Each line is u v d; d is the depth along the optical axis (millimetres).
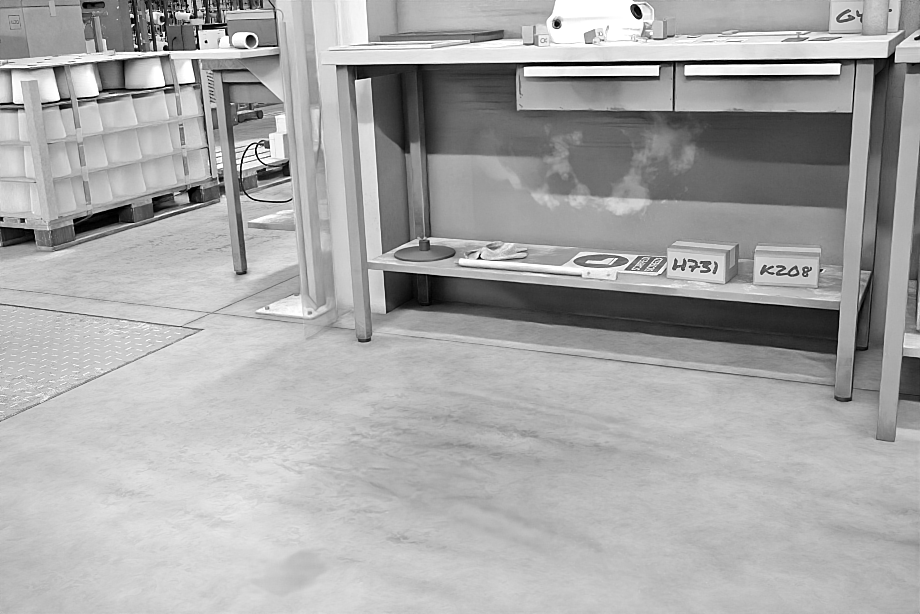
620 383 2834
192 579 1952
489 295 3586
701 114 3096
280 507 2217
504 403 2729
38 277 4251
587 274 2984
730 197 3126
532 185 3401
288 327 3451
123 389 2949
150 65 5170
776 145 3025
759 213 3101
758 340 3128
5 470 2456
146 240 4850
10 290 4068
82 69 4771
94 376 3067
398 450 2472
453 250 3344
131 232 5039
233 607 1855
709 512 2118
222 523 2159
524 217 3445
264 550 2045
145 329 3496
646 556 1964
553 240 3422
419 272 3207
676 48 2558
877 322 3037
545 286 3481
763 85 2520
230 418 2708
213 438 2587
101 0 8954
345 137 3086
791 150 3010
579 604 1819
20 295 3989
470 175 3491
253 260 4380
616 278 2957
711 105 2588
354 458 2439
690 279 2912
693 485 2236
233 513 2200
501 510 2163
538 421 2605
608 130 3236
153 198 5740
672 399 2708
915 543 1969
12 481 2396
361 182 3146
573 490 2236
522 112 3346
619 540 2025
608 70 2652
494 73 3351
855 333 2591
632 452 2408
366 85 3343
